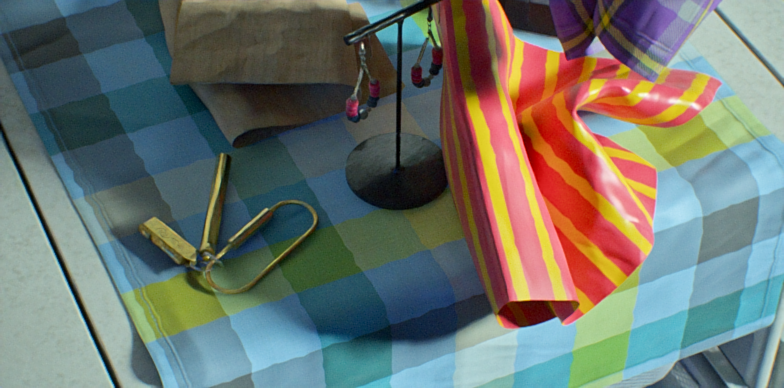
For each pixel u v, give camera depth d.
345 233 0.944
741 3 1.084
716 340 1.056
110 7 1.075
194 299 0.910
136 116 1.007
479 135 0.892
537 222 0.885
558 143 0.926
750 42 1.058
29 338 0.892
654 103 0.944
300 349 0.892
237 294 0.913
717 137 0.998
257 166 0.979
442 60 0.942
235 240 0.930
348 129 1.000
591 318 0.980
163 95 1.019
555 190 0.929
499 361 0.969
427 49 1.049
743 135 0.999
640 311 0.997
